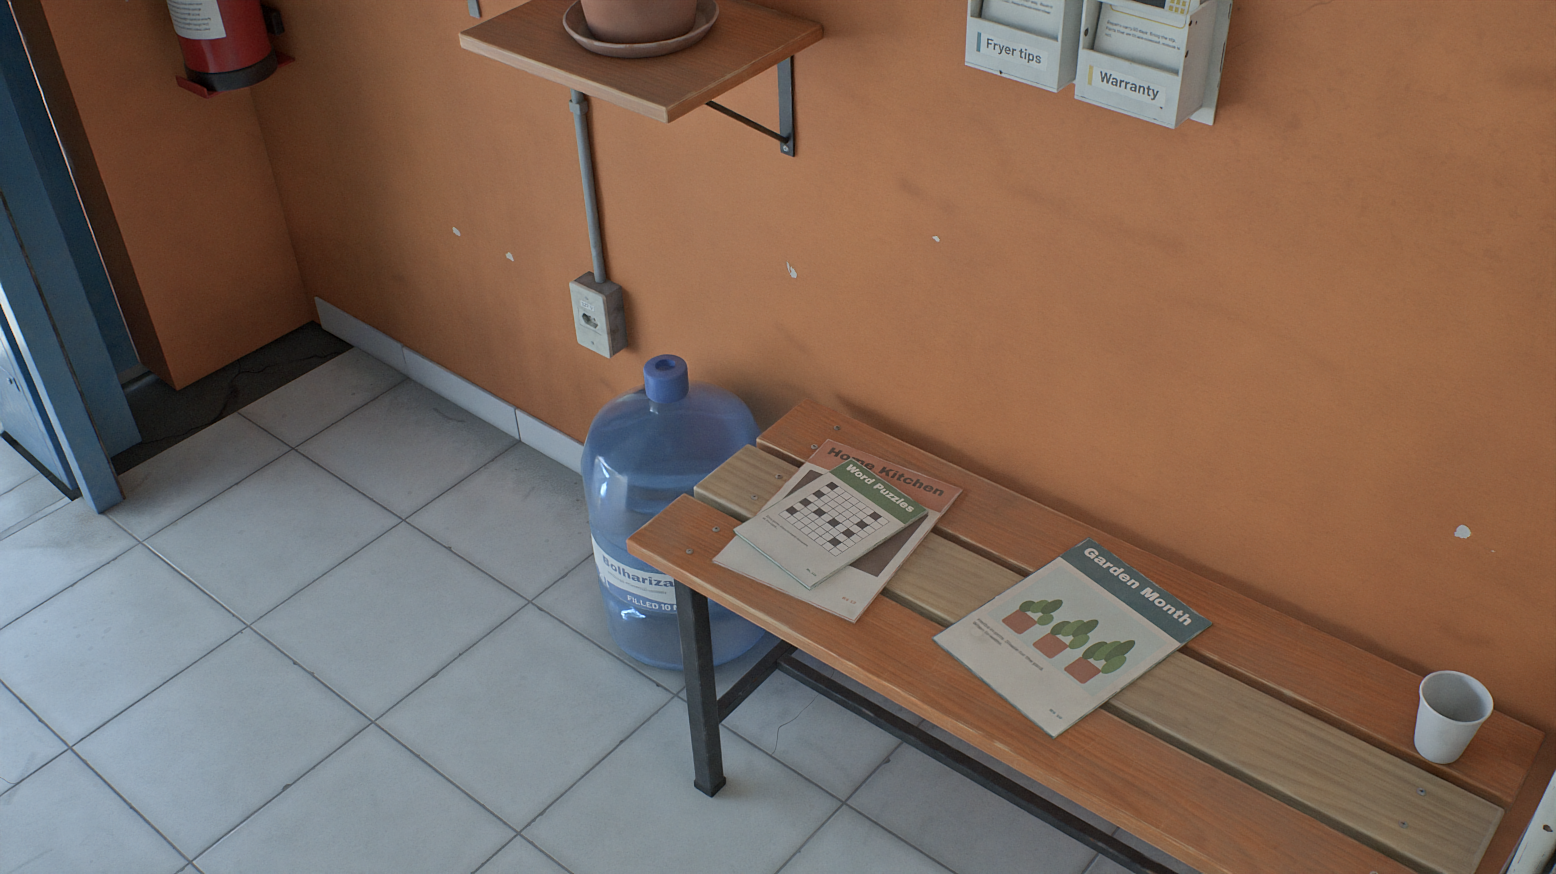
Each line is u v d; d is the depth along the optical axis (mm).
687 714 2208
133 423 2733
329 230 2808
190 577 2472
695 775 2085
